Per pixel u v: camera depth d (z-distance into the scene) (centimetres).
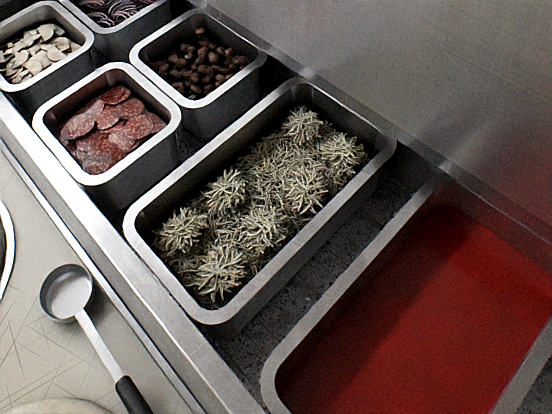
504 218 62.3
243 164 75.0
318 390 55.0
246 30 80.5
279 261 60.7
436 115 59.1
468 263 62.5
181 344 55.0
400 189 76.3
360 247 70.9
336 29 65.2
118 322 73.5
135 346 71.1
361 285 60.4
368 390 54.5
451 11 51.7
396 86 61.8
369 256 60.0
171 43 92.7
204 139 86.2
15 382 69.5
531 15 45.9
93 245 68.8
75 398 66.3
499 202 58.0
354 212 74.5
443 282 61.3
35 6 99.7
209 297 63.2
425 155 63.4
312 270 69.4
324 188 69.3
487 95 52.9
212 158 73.0
